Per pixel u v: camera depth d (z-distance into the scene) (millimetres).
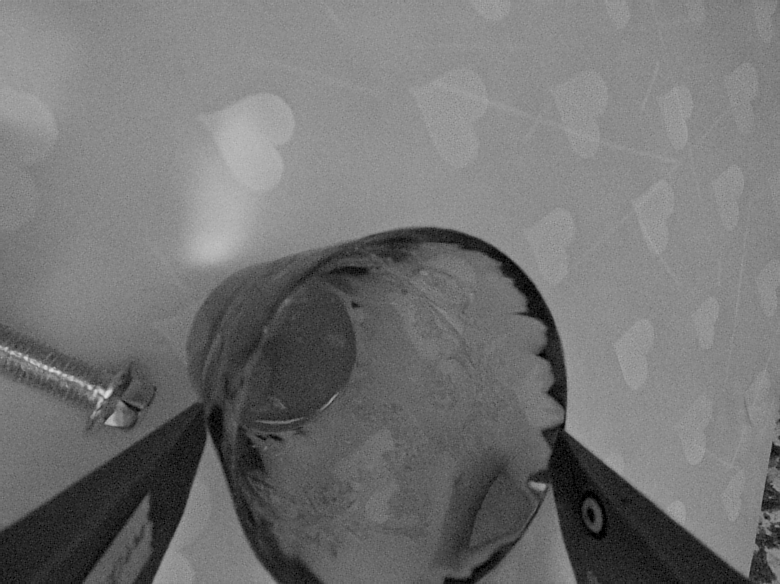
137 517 75
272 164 169
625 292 267
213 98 159
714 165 306
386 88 190
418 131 198
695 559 68
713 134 305
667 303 286
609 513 80
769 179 343
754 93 328
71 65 139
